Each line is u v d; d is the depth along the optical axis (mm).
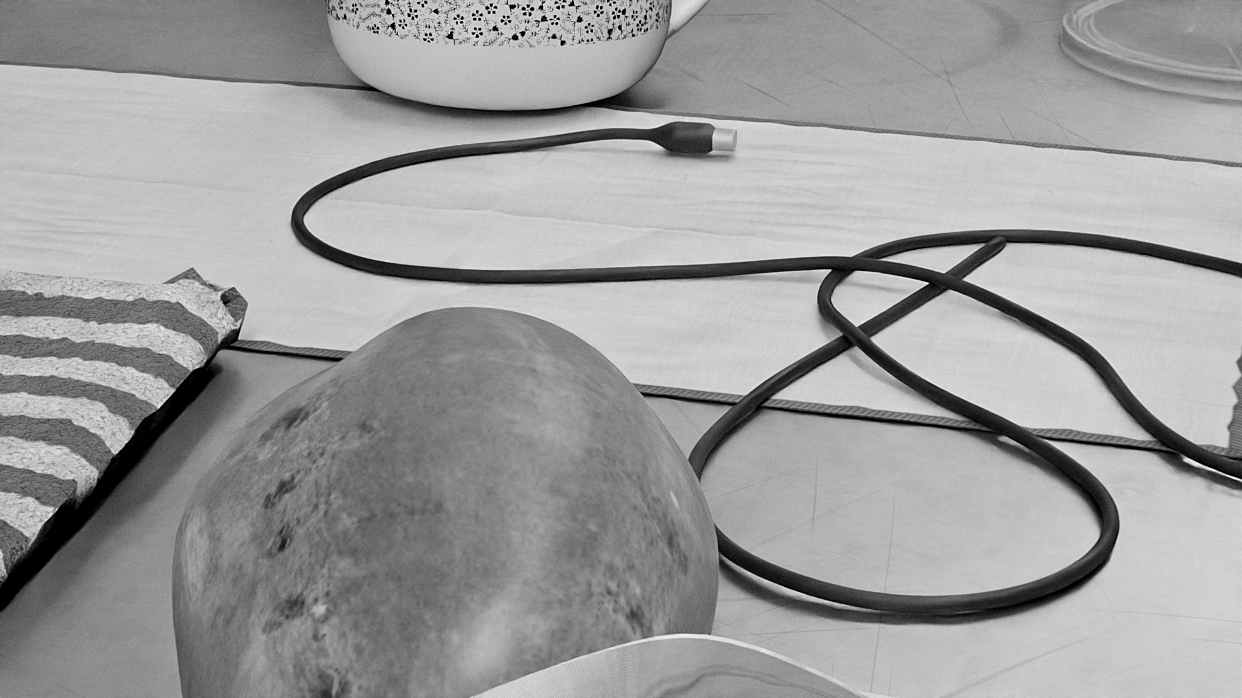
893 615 475
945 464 539
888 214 687
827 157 734
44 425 513
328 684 311
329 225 678
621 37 757
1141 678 452
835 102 791
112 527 508
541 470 336
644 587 332
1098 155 738
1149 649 463
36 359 548
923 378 570
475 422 341
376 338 372
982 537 506
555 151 737
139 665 455
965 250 662
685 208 691
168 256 655
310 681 313
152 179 714
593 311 619
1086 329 610
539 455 338
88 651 460
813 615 475
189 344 562
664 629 333
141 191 704
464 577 319
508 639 313
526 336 364
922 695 447
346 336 603
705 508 382
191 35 865
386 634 312
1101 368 579
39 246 662
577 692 310
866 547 502
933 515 516
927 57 841
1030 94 801
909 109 785
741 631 469
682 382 578
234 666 330
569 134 736
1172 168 727
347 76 816
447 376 349
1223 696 446
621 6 753
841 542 504
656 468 353
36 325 567
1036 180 716
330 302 624
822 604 479
